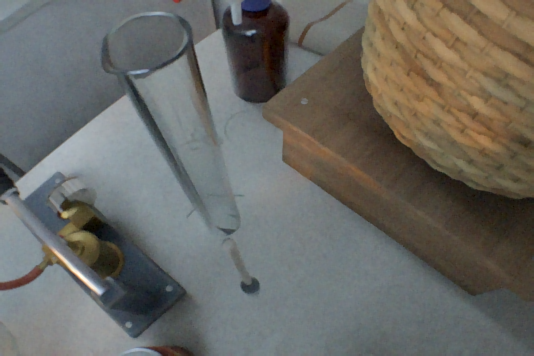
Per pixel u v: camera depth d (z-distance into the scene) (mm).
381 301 428
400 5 229
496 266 305
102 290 306
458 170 288
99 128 534
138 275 426
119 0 849
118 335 415
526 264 304
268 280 442
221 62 579
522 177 252
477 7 184
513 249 311
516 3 170
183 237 465
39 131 940
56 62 839
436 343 404
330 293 434
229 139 521
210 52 588
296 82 388
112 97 1067
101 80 990
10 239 465
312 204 481
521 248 311
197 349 409
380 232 463
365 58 329
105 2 823
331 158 362
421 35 223
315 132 363
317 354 405
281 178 496
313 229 467
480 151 254
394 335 411
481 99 217
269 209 479
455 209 328
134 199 487
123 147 520
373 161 349
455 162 279
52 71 848
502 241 314
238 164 505
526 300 305
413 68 245
